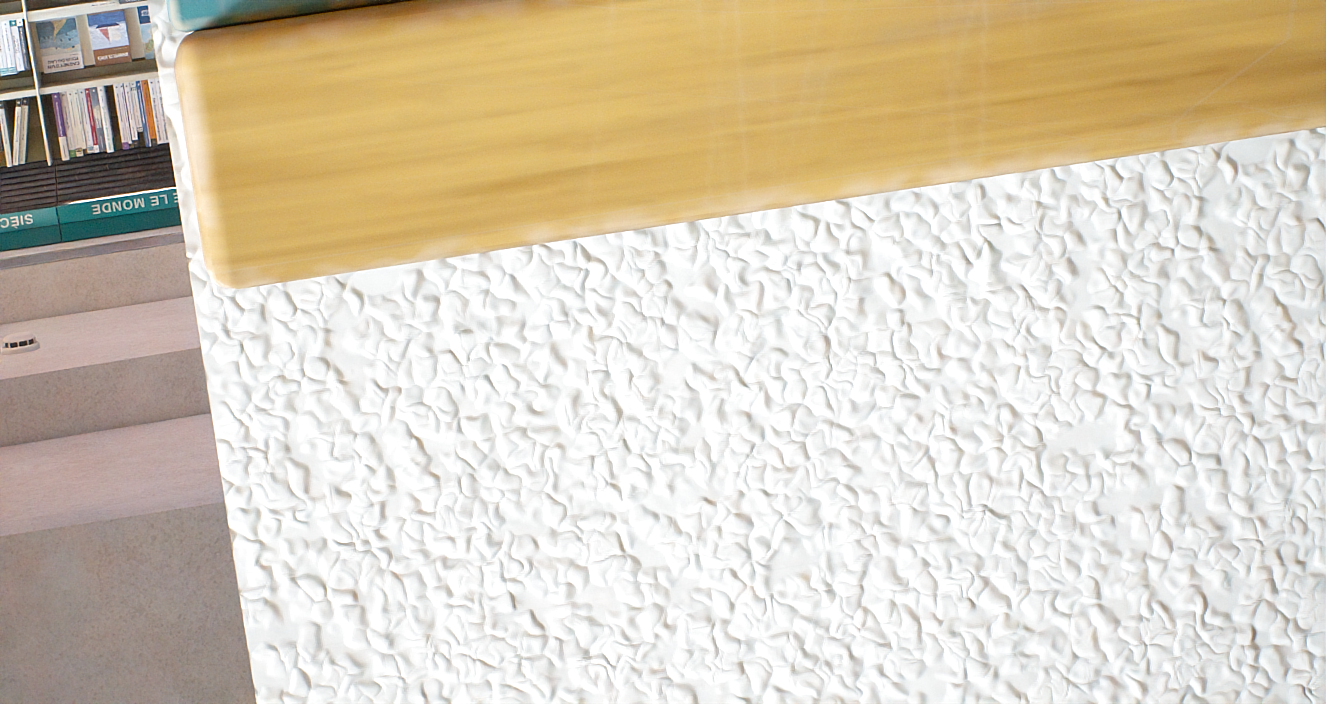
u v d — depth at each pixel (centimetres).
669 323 50.0
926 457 50.7
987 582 51.1
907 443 50.7
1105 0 47.6
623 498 50.3
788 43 47.2
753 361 50.2
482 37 46.7
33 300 1162.2
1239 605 51.6
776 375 50.3
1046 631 51.3
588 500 50.3
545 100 46.9
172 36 48.6
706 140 47.2
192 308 1136.8
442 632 50.3
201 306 49.2
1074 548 51.2
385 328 49.6
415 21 46.6
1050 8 47.5
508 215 47.1
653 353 50.0
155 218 1213.8
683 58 47.0
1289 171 50.7
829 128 47.4
